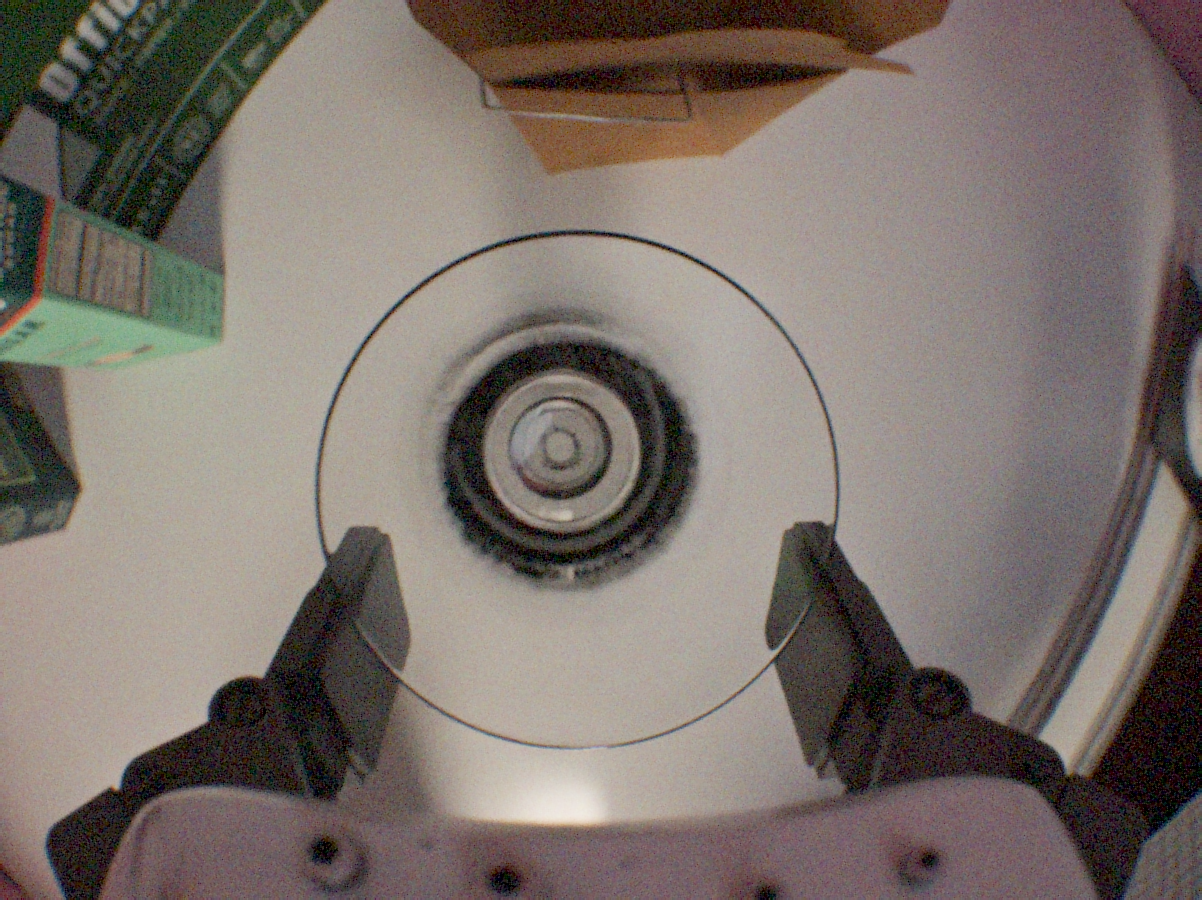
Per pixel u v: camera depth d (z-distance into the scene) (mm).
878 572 282
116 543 238
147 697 242
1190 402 275
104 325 155
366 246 249
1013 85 284
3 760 220
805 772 283
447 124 250
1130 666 309
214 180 237
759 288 269
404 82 246
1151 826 1531
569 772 269
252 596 249
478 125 251
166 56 159
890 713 69
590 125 188
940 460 283
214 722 60
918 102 275
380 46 243
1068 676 284
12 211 89
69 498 223
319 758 69
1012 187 284
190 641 245
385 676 97
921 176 276
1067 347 293
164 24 144
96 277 140
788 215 269
